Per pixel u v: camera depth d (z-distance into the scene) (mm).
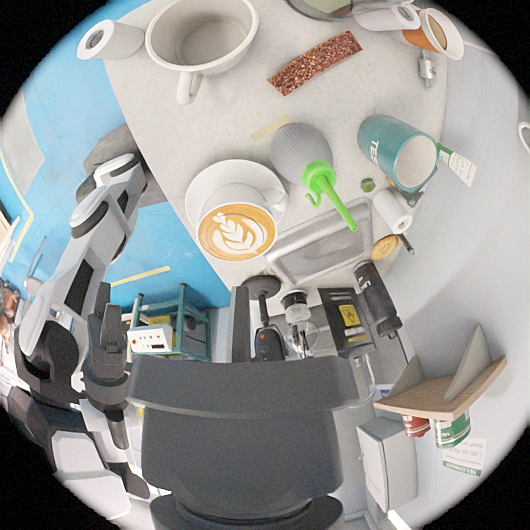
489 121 76
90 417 131
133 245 1222
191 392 59
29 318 125
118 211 434
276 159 195
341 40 97
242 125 191
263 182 251
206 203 210
